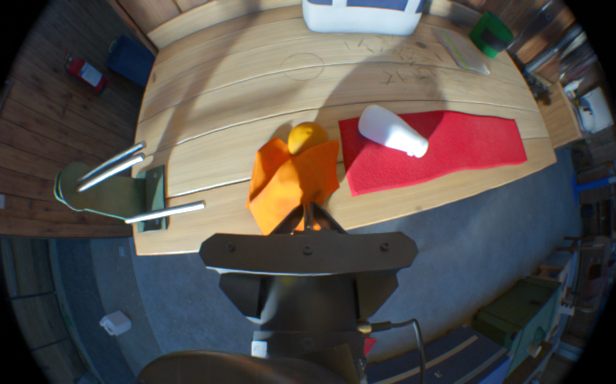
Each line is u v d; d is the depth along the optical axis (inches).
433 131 10.42
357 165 10.24
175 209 8.06
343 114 10.74
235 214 10.10
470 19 11.45
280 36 12.02
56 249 44.99
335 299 3.43
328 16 10.13
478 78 11.19
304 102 10.94
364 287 4.04
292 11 12.64
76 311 39.15
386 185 10.03
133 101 48.12
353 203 9.99
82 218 26.10
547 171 42.62
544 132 10.26
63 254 44.43
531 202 41.43
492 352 18.86
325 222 5.95
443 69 11.27
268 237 3.68
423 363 2.67
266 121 10.83
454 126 10.45
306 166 6.17
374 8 9.13
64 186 3.67
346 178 10.19
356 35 11.86
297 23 12.26
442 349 30.44
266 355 2.60
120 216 7.62
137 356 37.42
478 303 38.03
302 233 3.90
